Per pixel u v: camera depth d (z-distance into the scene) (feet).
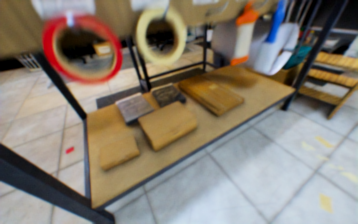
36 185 1.127
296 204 2.217
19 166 1.008
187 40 11.011
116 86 5.717
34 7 0.636
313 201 2.236
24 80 6.725
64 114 4.415
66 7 0.687
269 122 3.657
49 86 6.051
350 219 2.038
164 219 2.158
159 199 2.379
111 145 2.237
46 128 3.945
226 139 3.298
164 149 2.295
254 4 1.305
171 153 2.228
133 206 2.318
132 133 2.615
